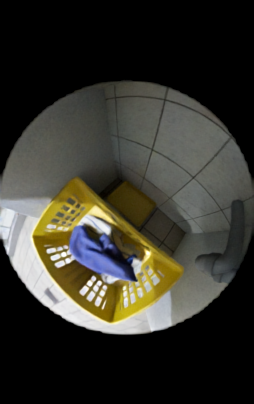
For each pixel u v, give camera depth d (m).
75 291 0.141
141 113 0.103
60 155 0.148
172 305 0.096
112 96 0.071
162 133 0.126
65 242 0.339
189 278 0.150
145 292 0.164
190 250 0.259
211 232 0.204
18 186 0.076
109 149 0.282
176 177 0.206
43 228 0.211
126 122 0.148
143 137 0.169
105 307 0.138
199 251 0.206
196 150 0.102
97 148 0.236
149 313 0.109
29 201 0.129
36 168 0.107
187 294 0.099
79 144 0.171
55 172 0.170
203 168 0.118
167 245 0.376
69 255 0.288
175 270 0.164
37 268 0.265
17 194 0.080
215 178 0.105
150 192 0.382
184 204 0.260
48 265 0.148
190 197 0.214
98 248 0.232
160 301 0.143
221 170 0.080
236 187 0.061
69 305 0.187
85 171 0.275
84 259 0.223
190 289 0.108
